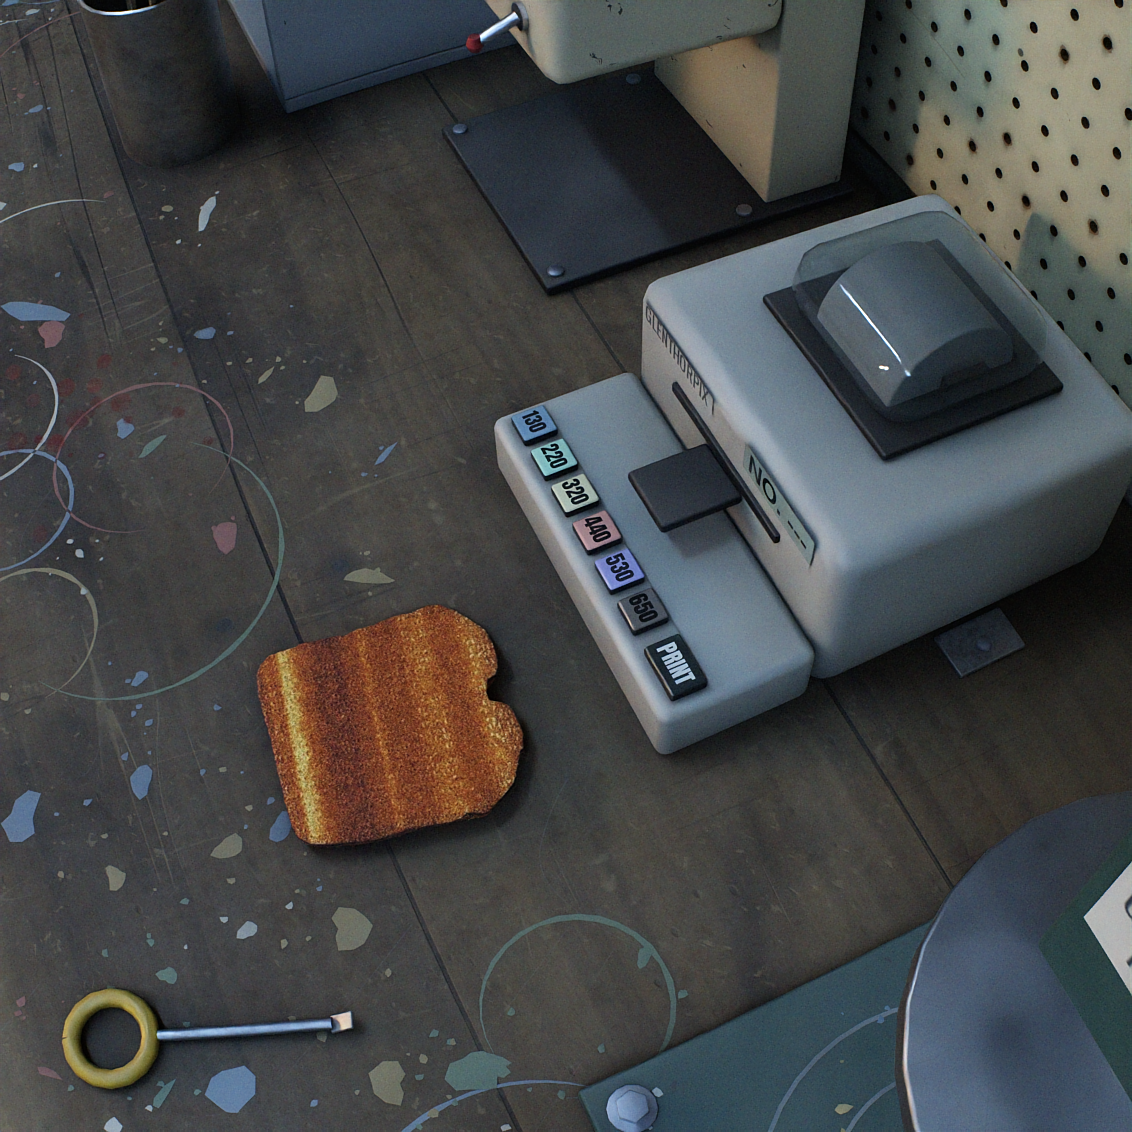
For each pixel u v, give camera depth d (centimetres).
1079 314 71.5
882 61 79.1
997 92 70.0
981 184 75.2
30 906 60.2
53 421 75.8
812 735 64.9
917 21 73.8
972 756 64.2
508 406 75.7
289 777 62.5
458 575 69.9
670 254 81.8
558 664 67.1
